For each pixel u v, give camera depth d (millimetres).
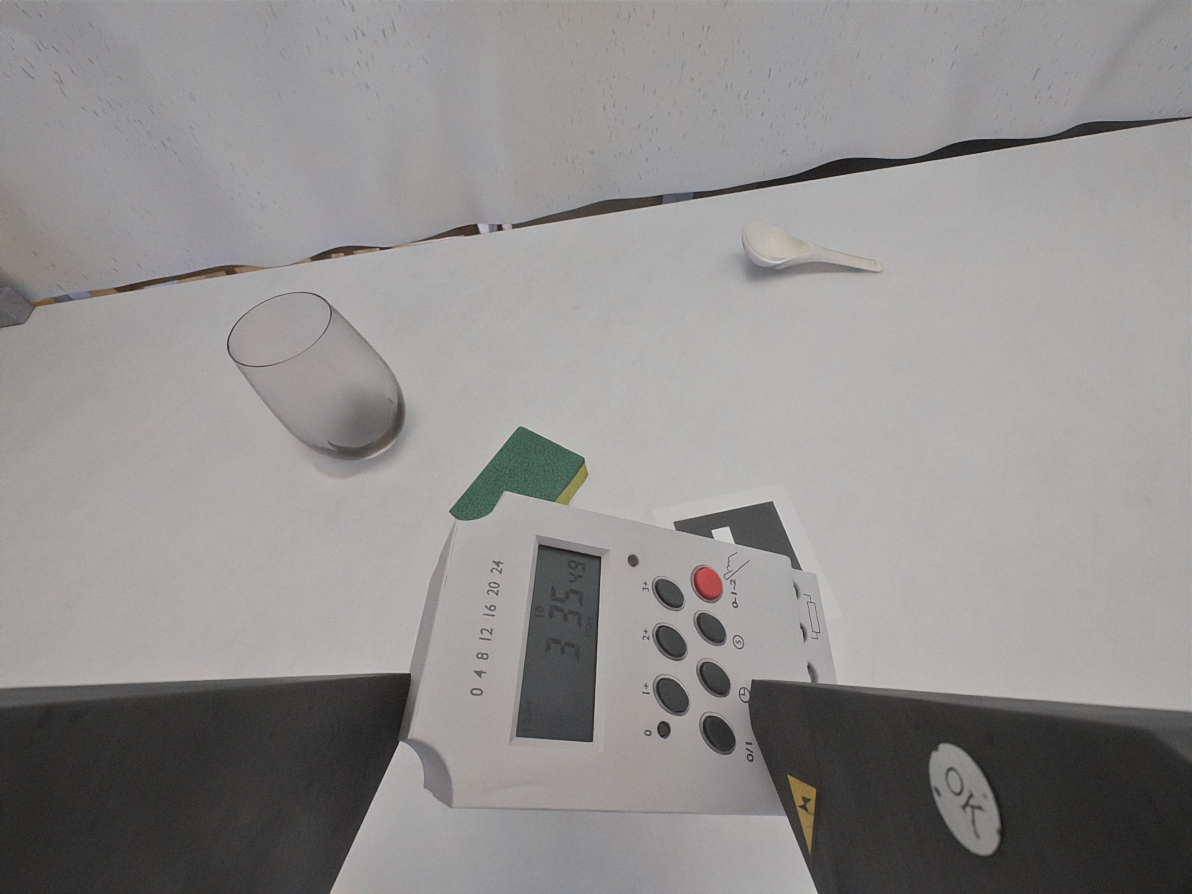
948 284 416
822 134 492
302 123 422
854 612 287
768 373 384
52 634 325
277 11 356
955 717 53
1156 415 335
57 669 312
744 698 120
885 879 65
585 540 123
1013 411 346
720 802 106
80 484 389
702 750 110
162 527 361
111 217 468
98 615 329
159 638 317
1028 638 271
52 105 393
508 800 91
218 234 495
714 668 118
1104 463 320
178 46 367
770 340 401
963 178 489
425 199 489
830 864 79
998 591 285
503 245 501
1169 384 346
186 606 327
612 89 438
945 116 486
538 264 480
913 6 419
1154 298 388
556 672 107
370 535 342
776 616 135
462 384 407
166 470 388
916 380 368
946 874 54
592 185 509
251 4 354
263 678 79
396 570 326
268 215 475
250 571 336
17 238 473
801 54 425
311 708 74
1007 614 279
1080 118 512
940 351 380
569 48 405
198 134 410
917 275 425
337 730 82
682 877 232
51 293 523
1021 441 334
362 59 386
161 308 498
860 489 326
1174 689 253
